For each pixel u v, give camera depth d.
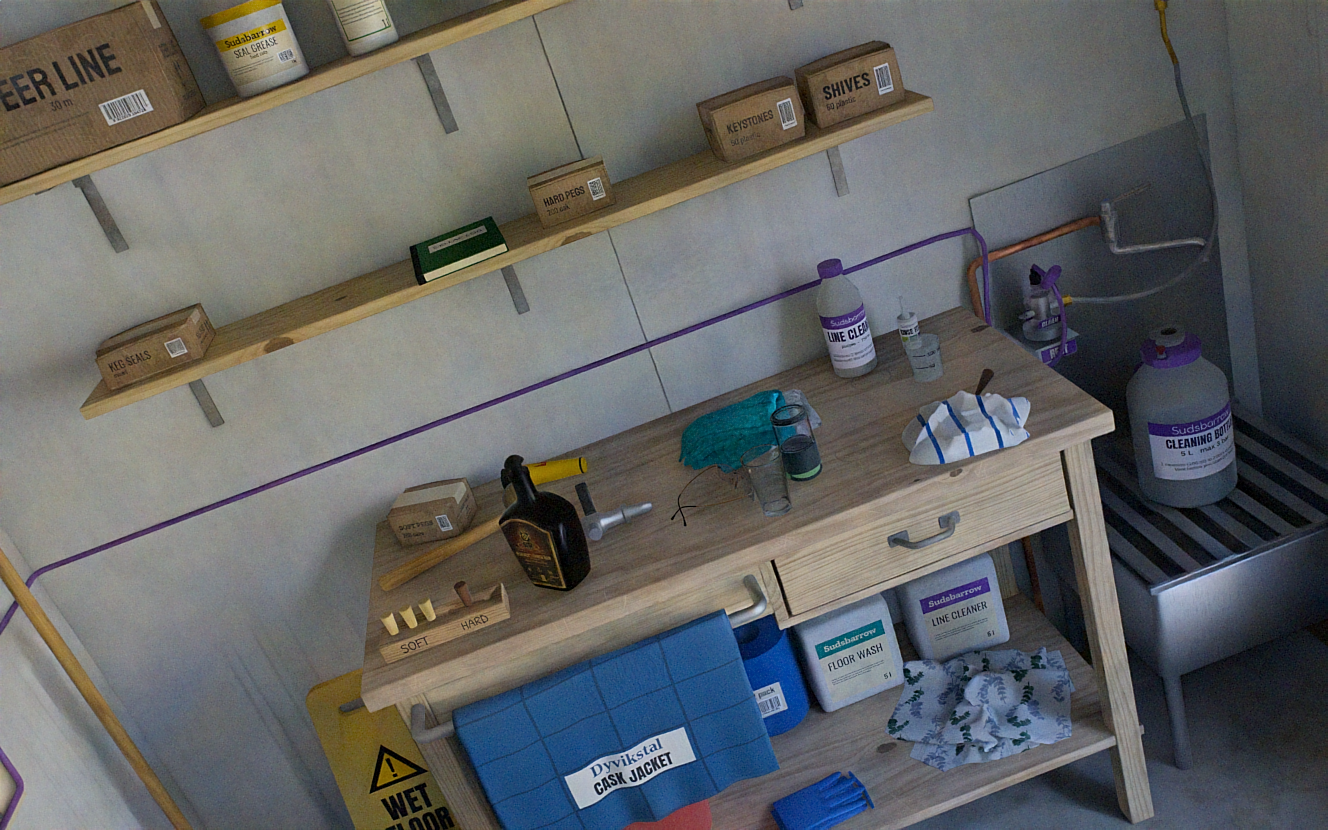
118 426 2.002
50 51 1.574
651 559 1.751
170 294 1.931
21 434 1.976
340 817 2.418
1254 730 2.221
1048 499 1.799
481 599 1.743
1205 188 2.206
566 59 1.902
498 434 2.143
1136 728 2.023
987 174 2.122
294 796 2.375
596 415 2.165
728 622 1.660
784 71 1.977
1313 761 2.121
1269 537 2.301
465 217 1.973
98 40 1.580
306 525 2.142
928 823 2.265
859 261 2.142
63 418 1.979
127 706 2.221
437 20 1.841
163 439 2.026
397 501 2.048
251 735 2.298
